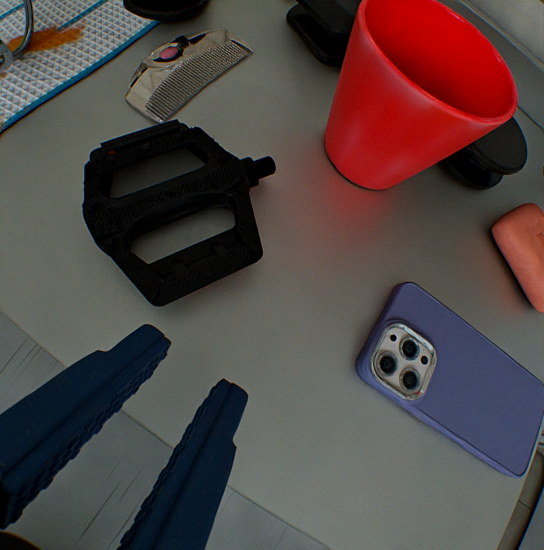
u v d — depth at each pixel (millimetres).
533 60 262
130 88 203
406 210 230
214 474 60
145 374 81
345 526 164
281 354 182
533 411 199
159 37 225
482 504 184
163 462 209
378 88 142
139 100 201
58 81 194
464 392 191
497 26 261
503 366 203
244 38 242
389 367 182
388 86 137
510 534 1038
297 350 185
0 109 179
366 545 163
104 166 164
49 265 166
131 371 71
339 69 256
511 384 200
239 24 246
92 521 188
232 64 228
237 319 182
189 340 173
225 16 246
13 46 194
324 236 209
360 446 178
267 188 209
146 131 175
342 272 205
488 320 222
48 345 156
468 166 242
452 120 135
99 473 198
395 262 216
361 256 211
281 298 191
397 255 218
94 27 212
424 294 203
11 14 202
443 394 187
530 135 300
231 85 226
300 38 257
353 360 191
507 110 144
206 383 169
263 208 204
